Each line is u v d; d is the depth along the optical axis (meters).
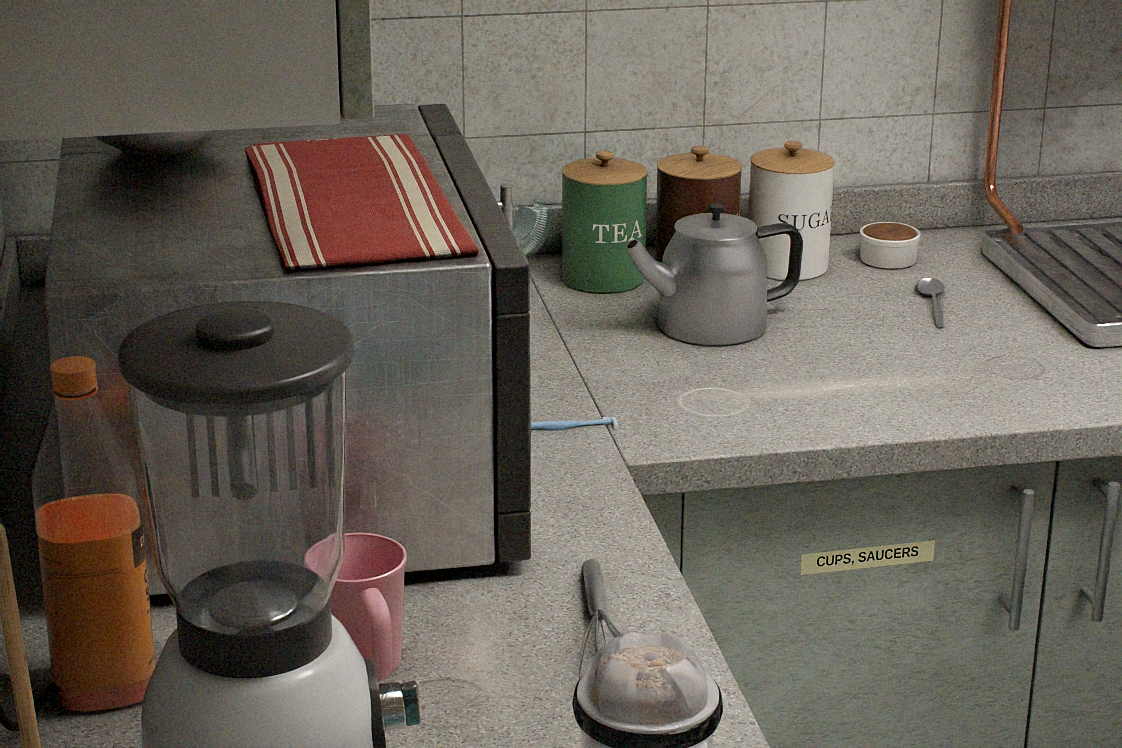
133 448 1.621
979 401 2.081
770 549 2.043
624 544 1.791
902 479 2.040
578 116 2.441
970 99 2.532
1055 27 2.516
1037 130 2.567
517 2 2.371
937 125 2.537
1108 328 2.201
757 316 2.224
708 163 2.363
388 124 1.984
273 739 1.300
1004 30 2.464
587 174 2.327
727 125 2.483
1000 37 2.468
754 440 1.992
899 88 2.508
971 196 2.571
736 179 2.353
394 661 1.588
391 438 1.662
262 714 1.299
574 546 1.787
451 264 1.617
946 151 2.554
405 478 1.679
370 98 1.099
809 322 2.282
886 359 2.183
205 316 1.267
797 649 2.098
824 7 2.447
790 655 2.099
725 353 2.197
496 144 2.435
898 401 2.081
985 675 2.158
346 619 1.550
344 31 1.082
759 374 2.144
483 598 1.702
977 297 2.356
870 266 2.451
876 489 2.039
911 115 2.525
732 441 1.990
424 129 1.968
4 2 1.040
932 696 2.155
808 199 2.364
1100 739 2.223
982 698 2.169
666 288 2.209
